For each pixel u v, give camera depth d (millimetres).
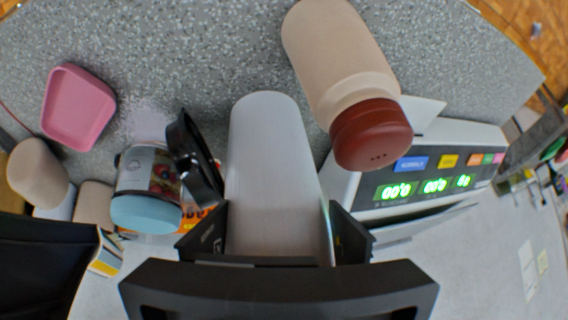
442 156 217
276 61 163
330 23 99
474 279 495
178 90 174
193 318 62
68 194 269
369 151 83
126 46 125
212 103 195
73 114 161
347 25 97
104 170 269
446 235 576
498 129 256
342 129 85
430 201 267
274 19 131
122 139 217
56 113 152
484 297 456
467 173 251
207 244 101
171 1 106
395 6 121
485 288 474
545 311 351
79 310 339
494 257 537
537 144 507
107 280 407
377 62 85
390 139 77
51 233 57
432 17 124
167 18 116
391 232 314
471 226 600
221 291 51
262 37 143
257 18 129
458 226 597
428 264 524
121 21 107
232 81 176
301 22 112
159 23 118
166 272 57
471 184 269
